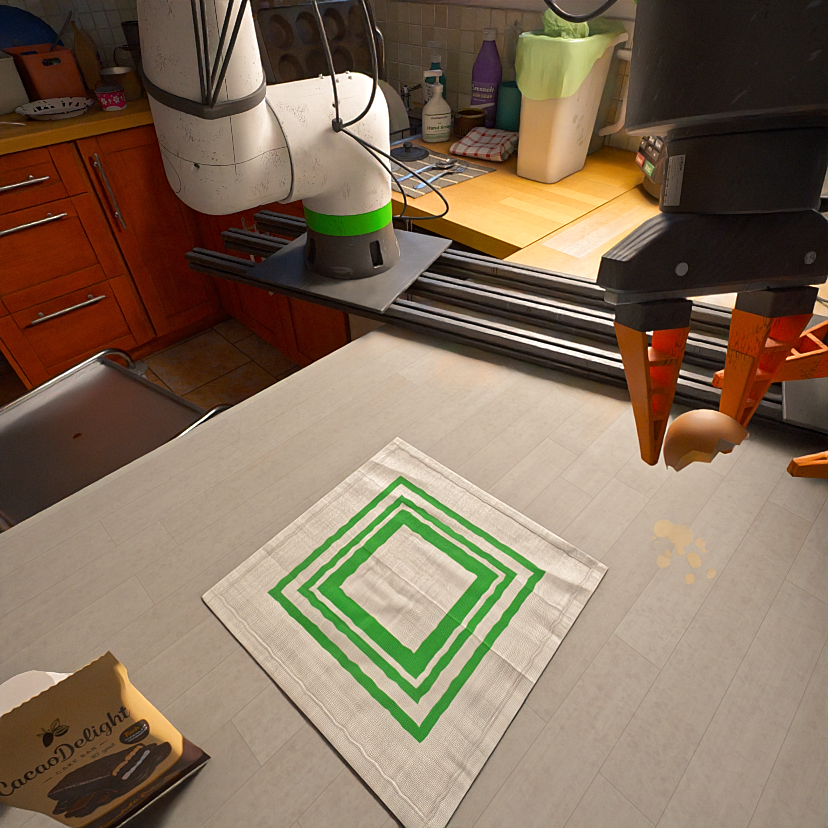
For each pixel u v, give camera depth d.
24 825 0.339
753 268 0.232
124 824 0.339
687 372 0.626
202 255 0.873
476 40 1.494
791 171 0.200
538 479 0.547
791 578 0.460
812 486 0.535
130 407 1.603
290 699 0.393
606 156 1.317
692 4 0.183
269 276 0.804
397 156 1.316
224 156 0.578
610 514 0.513
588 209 1.070
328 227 0.752
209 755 0.367
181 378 2.143
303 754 0.366
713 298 0.808
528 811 0.341
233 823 0.338
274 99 0.617
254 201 0.652
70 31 1.988
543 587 0.455
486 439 0.591
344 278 0.792
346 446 0.585
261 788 0.352
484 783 0.352
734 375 0.271
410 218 0.895
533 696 0.392
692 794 0.346
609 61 1.092
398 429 0.604
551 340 0.679
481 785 0.352
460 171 1.236
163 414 1.577
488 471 0.556
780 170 0.200
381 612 0.440
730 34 0.177
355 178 0.704
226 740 0.373
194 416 1.569
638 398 0.263
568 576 0.462
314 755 0.366
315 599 0.450
